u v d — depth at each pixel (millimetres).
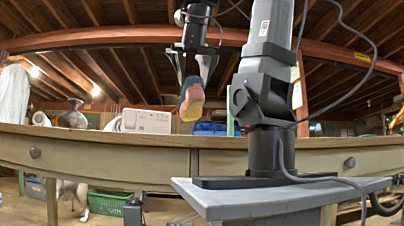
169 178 510
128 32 2084
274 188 229
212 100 5730
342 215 2270
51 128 463
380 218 1772
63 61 3237
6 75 1711
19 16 1809
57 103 5314
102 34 2057
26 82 2119
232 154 535
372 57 2353
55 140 497
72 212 2172
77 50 2928
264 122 265
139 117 652
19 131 449
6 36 1982
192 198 186
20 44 1949
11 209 1559
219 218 143
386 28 1870
